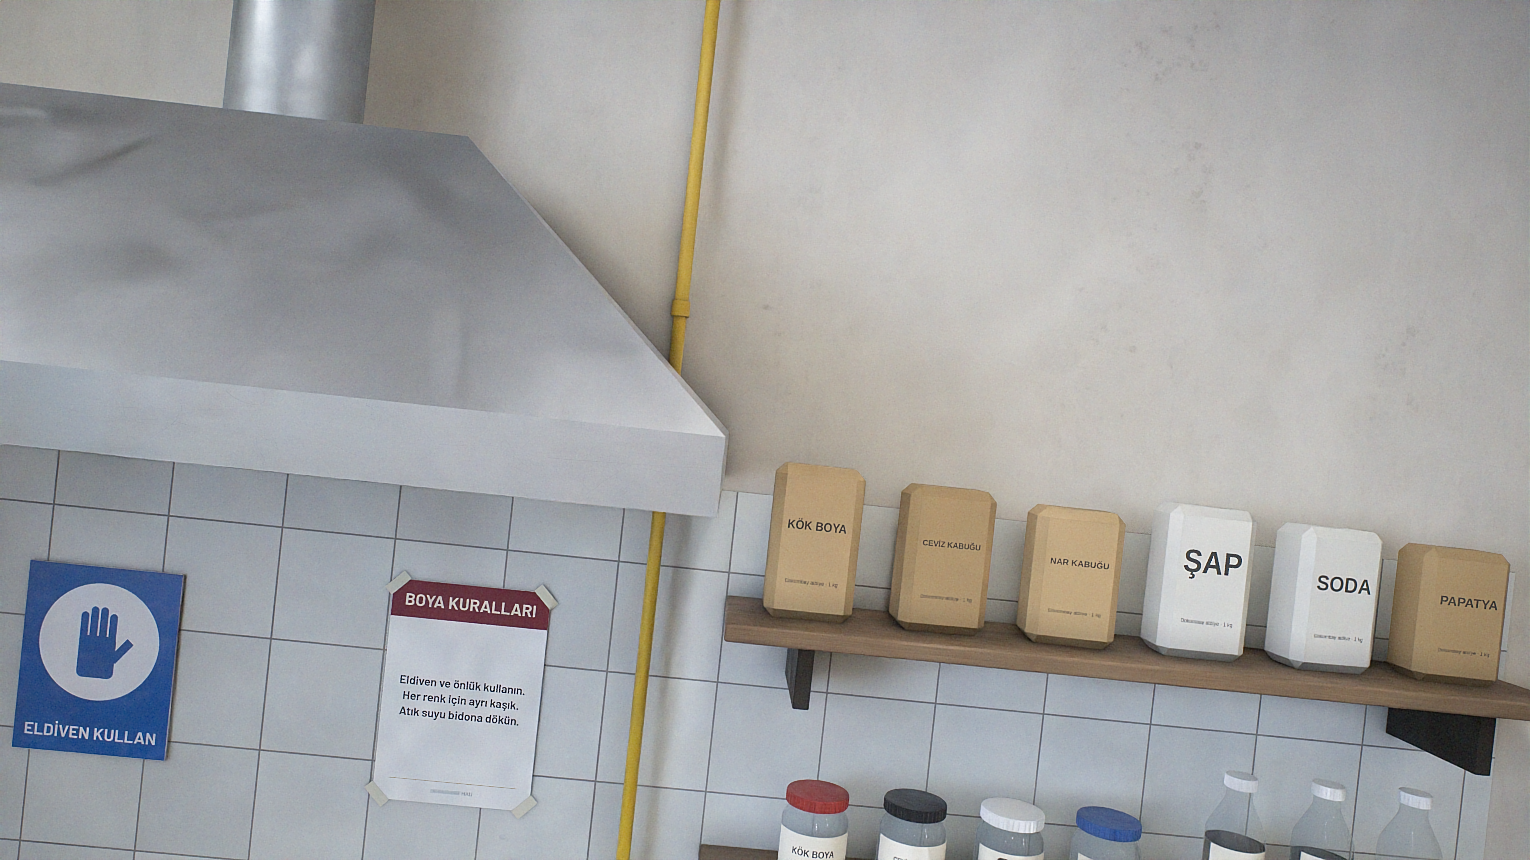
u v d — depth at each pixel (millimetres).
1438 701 1196
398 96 1345
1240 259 1386
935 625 1238
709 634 1366
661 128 1358
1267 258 1388
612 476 741
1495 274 1399
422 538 1352
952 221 1372
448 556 1353
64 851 1340
